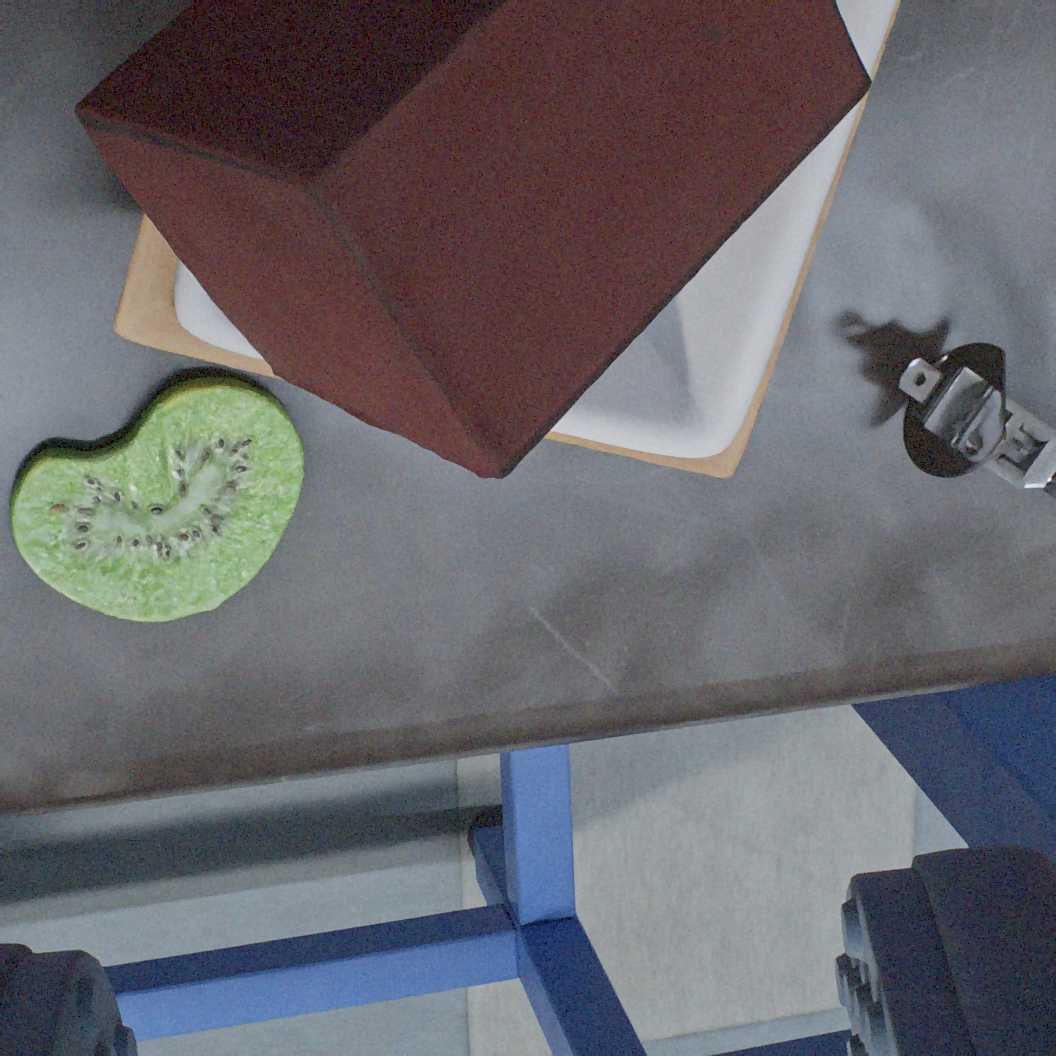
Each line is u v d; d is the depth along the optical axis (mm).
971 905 108
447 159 256
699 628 401
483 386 270
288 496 369
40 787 384
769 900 1474
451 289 262
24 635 372
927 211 383
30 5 337
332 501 377
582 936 1261
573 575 392
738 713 414
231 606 379
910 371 375
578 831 1421
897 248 384
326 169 246
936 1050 100
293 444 365
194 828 1357
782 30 284
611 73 268
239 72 268
